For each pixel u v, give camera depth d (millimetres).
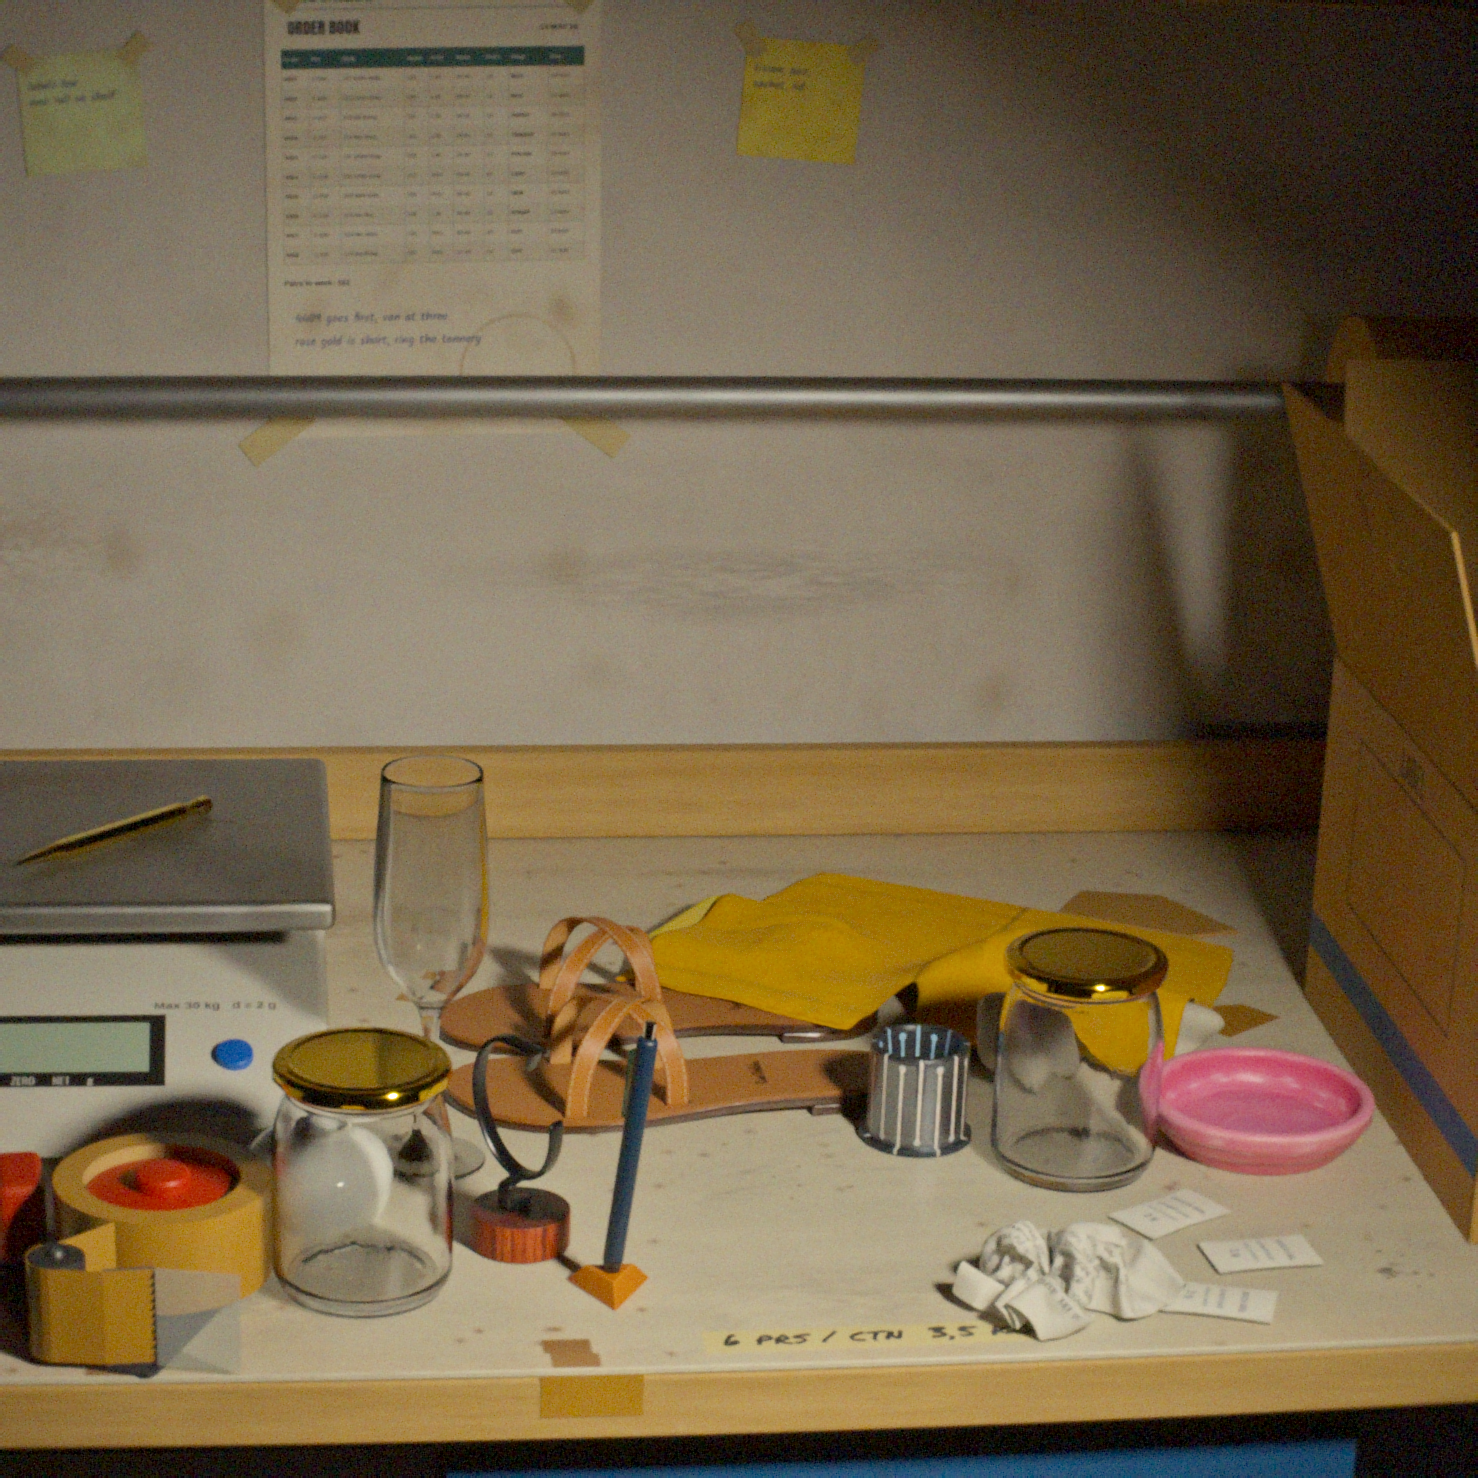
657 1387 1702
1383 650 1963
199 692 2370
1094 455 2392
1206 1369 1735
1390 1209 1886
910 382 2207
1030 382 2218
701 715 2416
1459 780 1860
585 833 2391
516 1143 1935
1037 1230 1778
